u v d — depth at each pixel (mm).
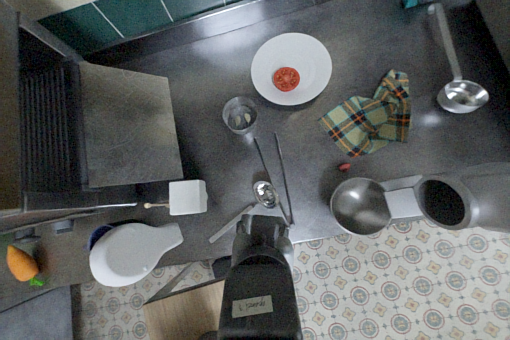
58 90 361
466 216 239
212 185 478
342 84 471
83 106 353
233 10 475
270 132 478
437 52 453
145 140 397
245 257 128
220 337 79
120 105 388
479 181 223
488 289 1116
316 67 475
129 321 1347
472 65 440
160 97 438
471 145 418
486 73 434
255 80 480
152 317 593
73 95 357
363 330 1166
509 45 390
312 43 476
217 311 572
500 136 413
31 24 308
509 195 198
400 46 466
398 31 472
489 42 442
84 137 347
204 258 457
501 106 421
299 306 1227
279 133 474
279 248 152
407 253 1191
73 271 493
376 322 1163
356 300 1192
